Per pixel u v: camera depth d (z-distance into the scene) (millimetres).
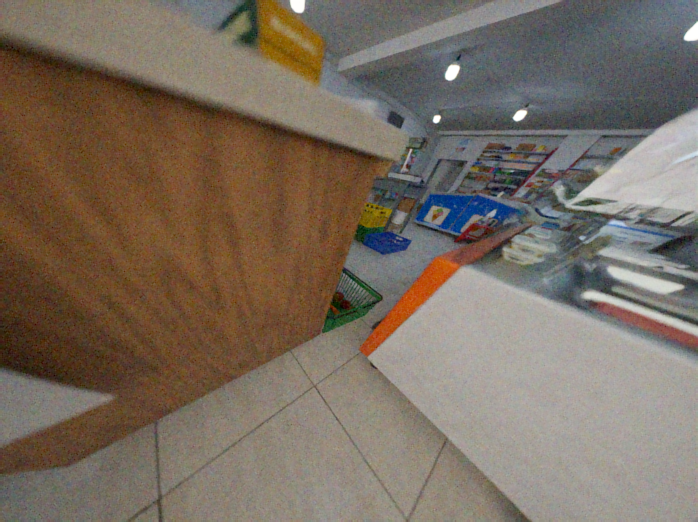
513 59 2516
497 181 5680
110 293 181
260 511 381
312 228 283
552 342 252
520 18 1781
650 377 200
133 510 358
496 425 361
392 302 1118
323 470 448
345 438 509
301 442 486
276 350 561
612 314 249
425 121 5493
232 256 234
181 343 291
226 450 451
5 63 86
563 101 3244
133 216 151
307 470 443
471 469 496
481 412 377
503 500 454
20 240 125
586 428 257
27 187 113
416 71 3183
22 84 92
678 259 671
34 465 289
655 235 779
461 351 362
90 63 93
